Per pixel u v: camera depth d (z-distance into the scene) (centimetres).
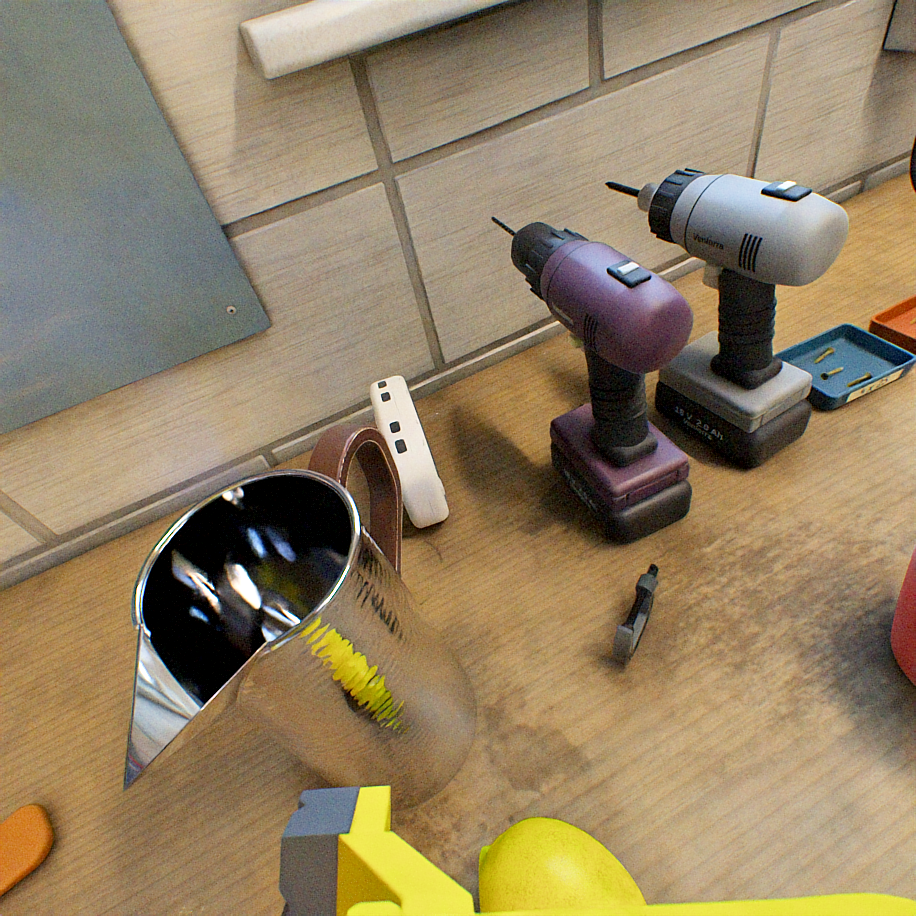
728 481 50.1
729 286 43.9
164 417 54.9
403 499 47.6
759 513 47.3
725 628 41.2
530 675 41.3
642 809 34.6
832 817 32.7
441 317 62.1
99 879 37.5
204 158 44.0
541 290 42.0
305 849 7.9
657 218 45.9
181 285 47.1
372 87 46.4
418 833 35.8
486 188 55.6
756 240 39.0
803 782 34.1
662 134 61.0
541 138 55.2
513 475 55.4
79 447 53.1
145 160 41.2
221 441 59.2
